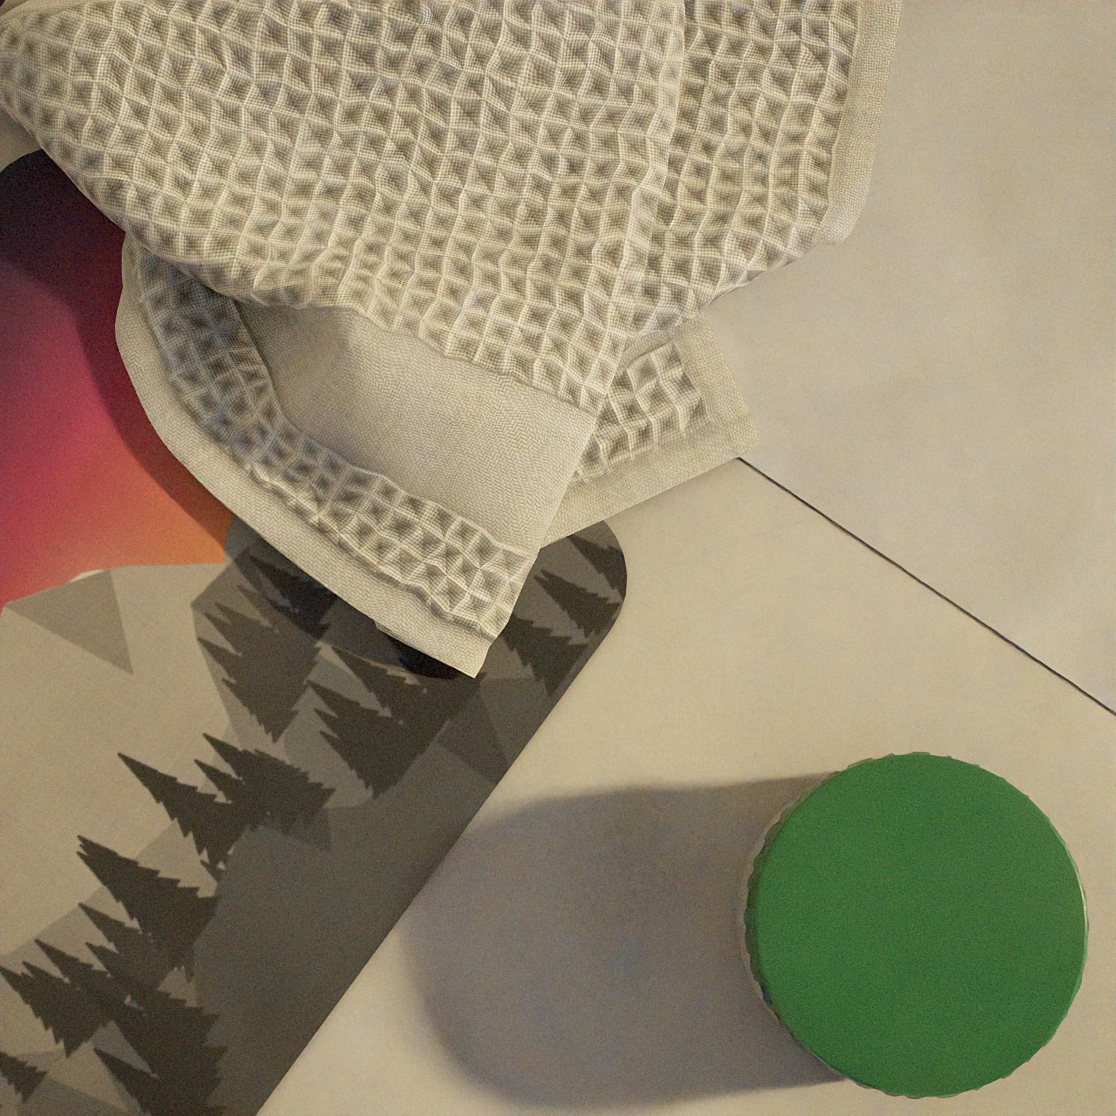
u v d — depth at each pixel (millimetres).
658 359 485
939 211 494
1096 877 469
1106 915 467
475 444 459
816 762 473
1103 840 470
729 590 479
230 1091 459
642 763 473
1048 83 500
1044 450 485
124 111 469
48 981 462
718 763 473
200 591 477
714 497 483
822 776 472
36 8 492
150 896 466
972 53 501
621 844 470
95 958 463
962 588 479
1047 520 482
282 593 477
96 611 477
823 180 485
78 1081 459
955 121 498
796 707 475
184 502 481
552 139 478
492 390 457
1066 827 471
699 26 494
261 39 468
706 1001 464
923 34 502
